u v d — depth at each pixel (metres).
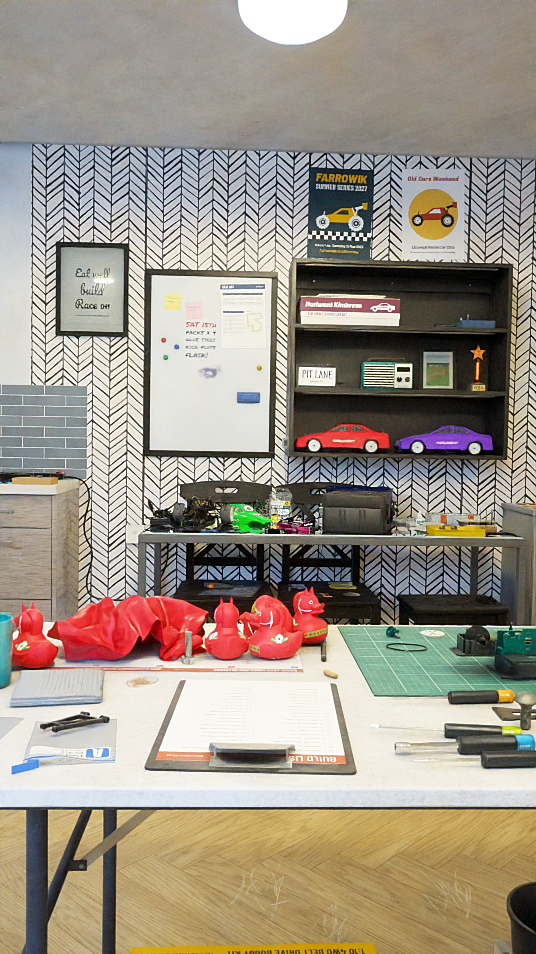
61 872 1.161
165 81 3.032
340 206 3.767
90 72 2.968
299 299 3.599
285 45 2.740
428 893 1.955
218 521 3.457
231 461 3.804
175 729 0.976
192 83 3.045
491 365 3.772
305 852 2.140
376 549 3.850
